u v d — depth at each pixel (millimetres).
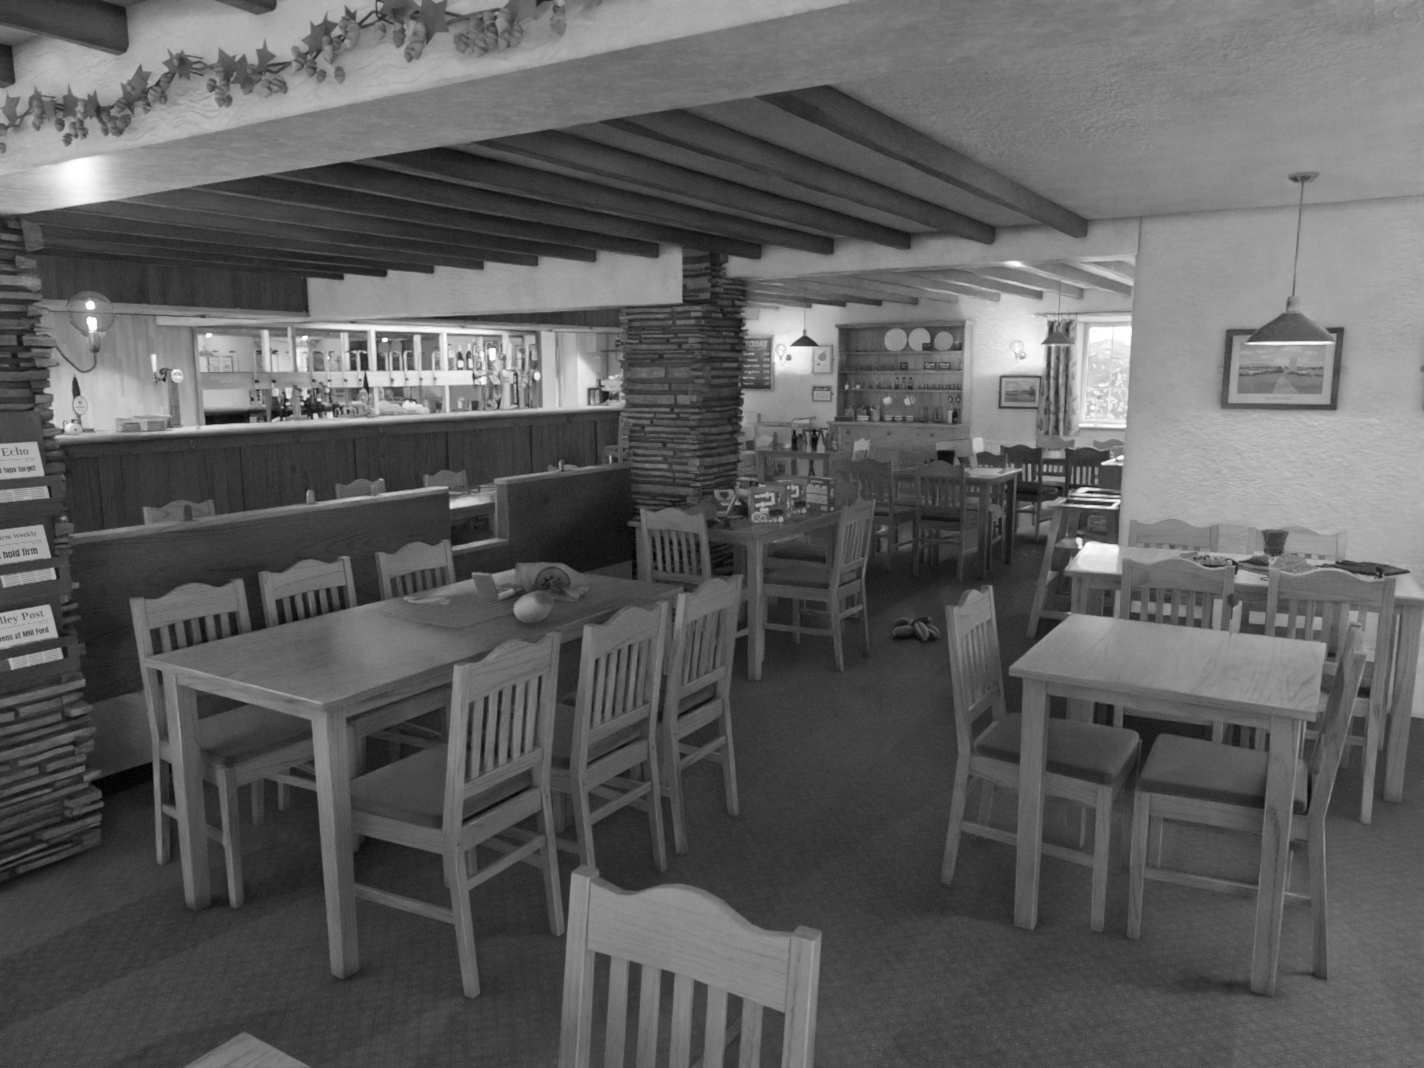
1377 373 4435
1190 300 4774
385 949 2754
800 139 3180
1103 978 2611
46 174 2342
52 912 2946
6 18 1834
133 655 3765
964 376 11228
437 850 2526
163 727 3145
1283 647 2903
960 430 11261
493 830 2621
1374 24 2119
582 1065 1419
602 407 10751
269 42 1794
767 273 5896
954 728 4415
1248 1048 2342
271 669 2726
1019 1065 2288
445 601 3483
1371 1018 2448
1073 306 10744
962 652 2988
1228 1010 2480
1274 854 2480
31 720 3131
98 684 3667
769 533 5005
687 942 1328
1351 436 4515
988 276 8000
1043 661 2774
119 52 2010
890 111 2835
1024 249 5132
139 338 8353
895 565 8034
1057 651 2870
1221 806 2652
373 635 3069
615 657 2895
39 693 3137
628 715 3010
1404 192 4198
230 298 6926
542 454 10132
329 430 7993
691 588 5094
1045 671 2683
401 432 8596
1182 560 3603
